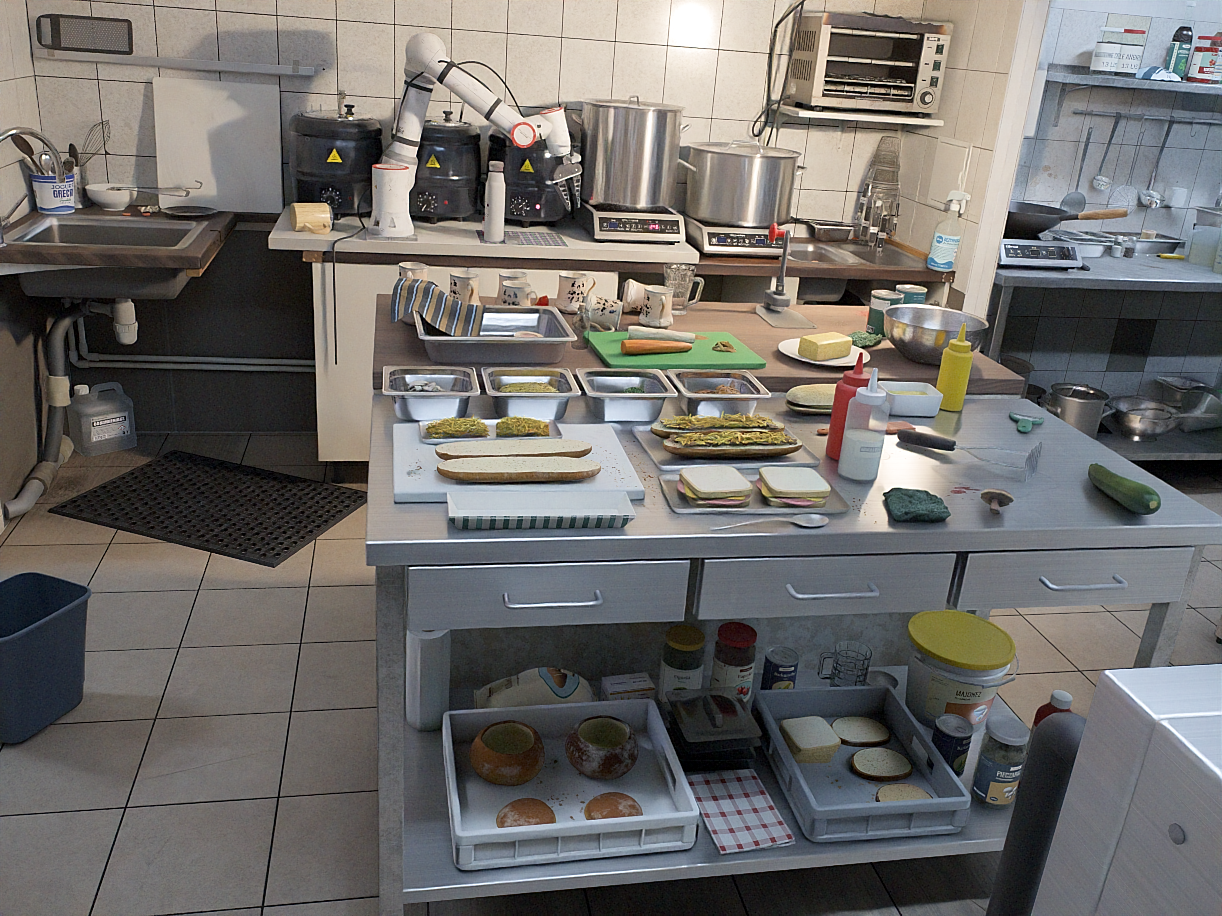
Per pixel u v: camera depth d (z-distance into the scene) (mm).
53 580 2465
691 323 2644
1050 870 435
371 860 2125
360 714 2564
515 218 3785
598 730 2174
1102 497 1875
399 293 2384
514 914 2024
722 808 2039
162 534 3323
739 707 2223
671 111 3646
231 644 2803
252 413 4171
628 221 3666
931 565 1718
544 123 3473
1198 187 4593
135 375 4030
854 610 1723
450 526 1577
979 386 2383
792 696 2294
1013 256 3856
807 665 2587
